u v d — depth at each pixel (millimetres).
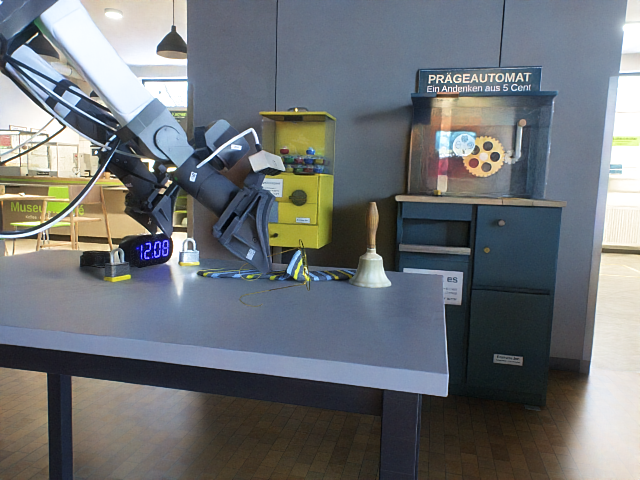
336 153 2779
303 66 2770
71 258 1159
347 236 2814
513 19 2506
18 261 1098
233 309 743
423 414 2067
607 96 2448
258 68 2830
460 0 2552
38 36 5114
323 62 2743
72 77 9478
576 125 2491
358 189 2772
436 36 2596
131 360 644
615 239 7675
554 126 2514
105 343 603
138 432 1854
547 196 2555
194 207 3010
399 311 761
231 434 1856
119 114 695
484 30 2541
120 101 690
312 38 2743
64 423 1293
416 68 2635
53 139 9096
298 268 972
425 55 2618
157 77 9227
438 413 2081
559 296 2592
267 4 2780
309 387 591
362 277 942
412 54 2632
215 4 2848
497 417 2065
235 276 976
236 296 827
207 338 603
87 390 2204
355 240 2806
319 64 2749
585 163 2500
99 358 654
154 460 1674
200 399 2142
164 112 714
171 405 2079
